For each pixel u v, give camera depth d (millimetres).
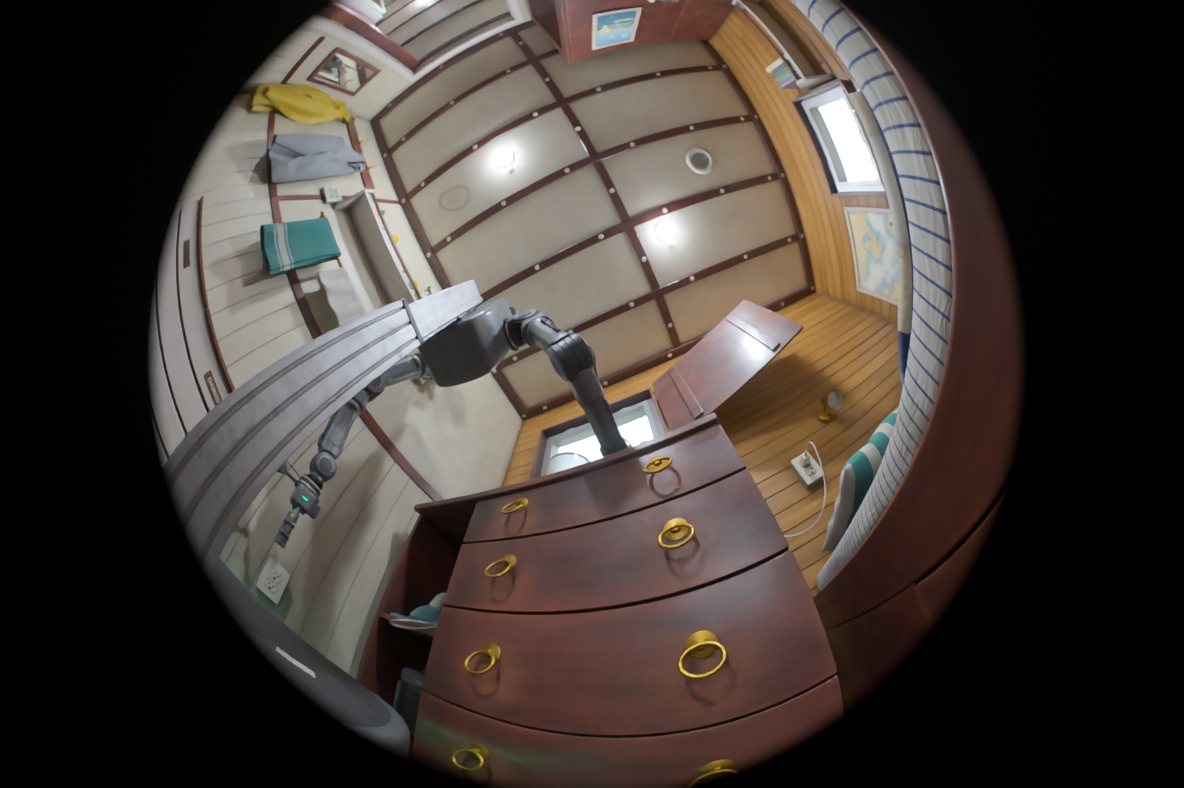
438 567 611
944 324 64
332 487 497
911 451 112
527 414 1870
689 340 1674
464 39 732
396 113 1006
